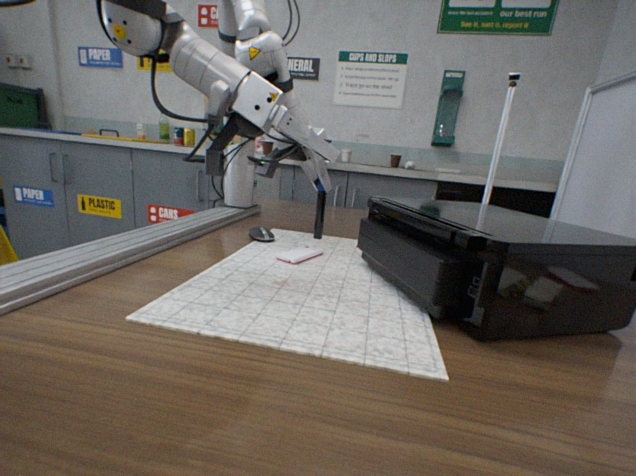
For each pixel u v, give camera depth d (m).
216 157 0.550
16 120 2.423
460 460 0.282
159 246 0.722
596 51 1.820
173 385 0.335
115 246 0.639
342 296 0.577
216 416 0.302
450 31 1.936
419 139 2.110
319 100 2.183
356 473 0.261
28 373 0.333
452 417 0.330
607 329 0.538
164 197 1.920
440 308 0.496
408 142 2.128
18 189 2.129
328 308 0.527
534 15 1.836
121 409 0.300
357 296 0.584
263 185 1.780
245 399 0.326
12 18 2.512
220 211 1.076
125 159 1.915
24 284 0.452
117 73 2.438
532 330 0.488
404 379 0.380
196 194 1.872
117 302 0.490
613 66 1.714
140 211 1.977
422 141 2.109
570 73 1.866
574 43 1.831
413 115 2.085
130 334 0.414
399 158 2.029
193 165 1.834
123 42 0.486
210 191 1.850
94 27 2.392
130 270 0.611
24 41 2.536
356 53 2.065
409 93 2.060
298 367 0.382
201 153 1.781
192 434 0.282
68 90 2.555
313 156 0.786
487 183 1.450
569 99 1.895
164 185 1.902
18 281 0.461
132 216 1.997
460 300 0.499
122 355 0.373
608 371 0.438
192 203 1.891
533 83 1.913
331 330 0.462
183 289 0.544
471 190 2.101
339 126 2.195
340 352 0.412
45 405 0.297
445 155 2.100
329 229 1.110
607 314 0.526
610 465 0.293
